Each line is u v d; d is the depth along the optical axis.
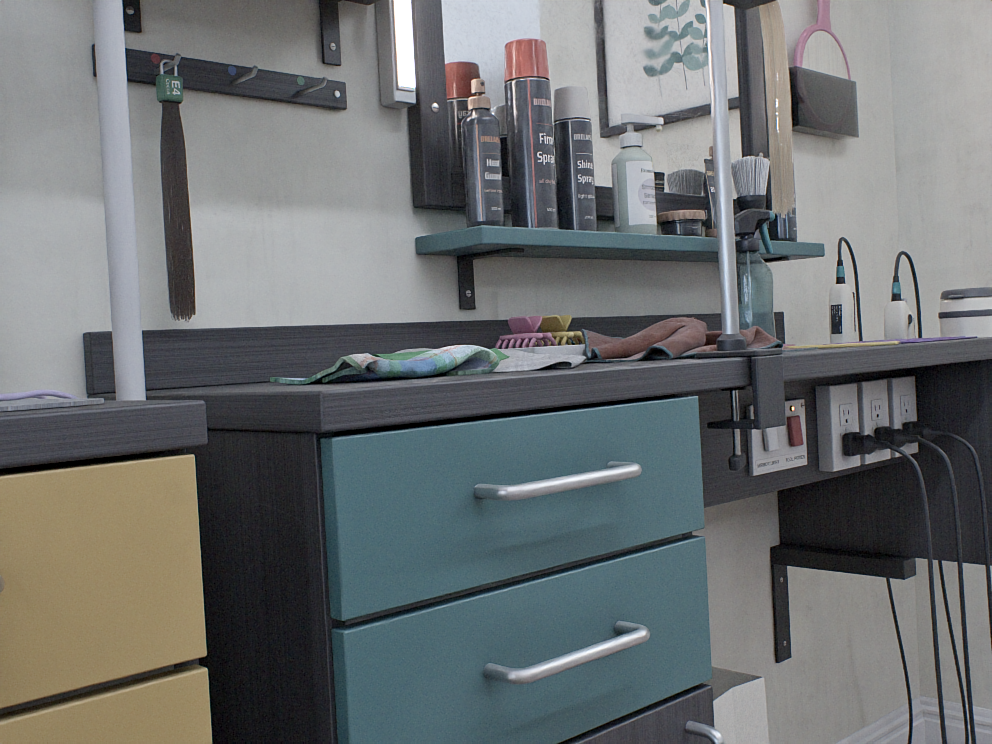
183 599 0.688
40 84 1.029
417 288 1.340
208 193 1.148
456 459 0.849
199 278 1.139
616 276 1.600
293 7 1.226
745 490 1.386
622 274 1.609
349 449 0.779
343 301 1.264
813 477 1.499
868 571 1.728
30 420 0.624
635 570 0.994
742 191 1.695
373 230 1.296
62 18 1.045
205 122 1.147
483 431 0.869
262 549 0.840
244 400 0.837
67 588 0.638
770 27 1.234
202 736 0.695
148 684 0.672
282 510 0.817
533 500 0.906
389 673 0.799
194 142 1.138
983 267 2.090
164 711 0.678
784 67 1.229
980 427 1.617
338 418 0.771
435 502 0.833
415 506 0.819
